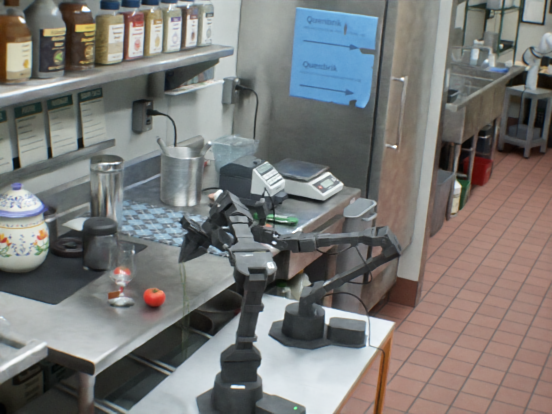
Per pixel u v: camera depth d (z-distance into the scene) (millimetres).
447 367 4237
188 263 2832
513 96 9394
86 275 2666
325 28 3995
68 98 3123
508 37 9314
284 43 4095
